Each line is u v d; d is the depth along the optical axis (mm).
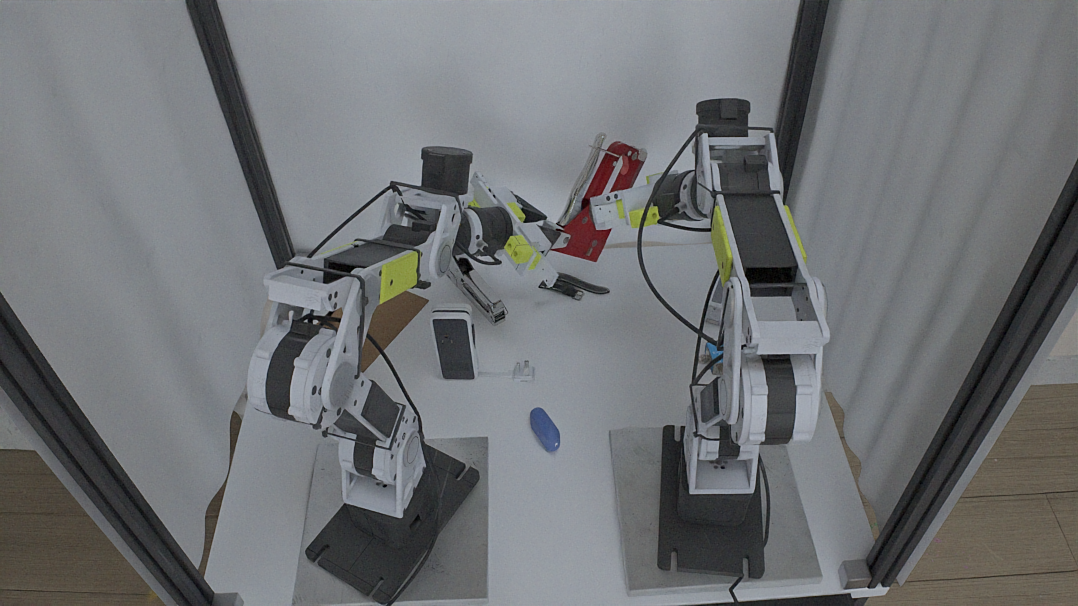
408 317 1298
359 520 990
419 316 1304
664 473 1055
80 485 729
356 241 861
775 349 658
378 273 775
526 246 1023
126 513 766
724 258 741
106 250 815
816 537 1011
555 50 1149
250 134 1176
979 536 1977
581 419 1153
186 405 987
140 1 916
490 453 1117
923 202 870
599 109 1215
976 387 707
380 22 1103
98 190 814
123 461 839
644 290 1330
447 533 1014
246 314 1221
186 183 1020
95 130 824
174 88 1008
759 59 1166
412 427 944
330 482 1071
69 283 760
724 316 717
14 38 670
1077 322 2134
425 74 1170
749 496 953
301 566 986
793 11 1115
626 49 1153
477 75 1166
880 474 1001
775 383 683
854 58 1032
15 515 2096
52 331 718
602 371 1213
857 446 1085
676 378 1199
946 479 792
